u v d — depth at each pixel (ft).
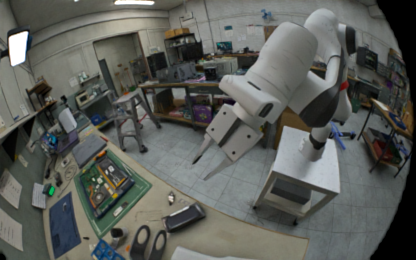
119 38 15.224
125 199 1.277
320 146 1.386
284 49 0.394
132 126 8.410
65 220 0.909
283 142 2.196
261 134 0.626
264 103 0.388
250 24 8.085
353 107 3.794
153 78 7.460
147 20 9.977
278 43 0.410
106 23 7.023
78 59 6.386
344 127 3.537
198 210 0.987
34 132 2.338
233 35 9.646
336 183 1.002
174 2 9.117
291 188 2.031
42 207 0.928
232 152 0.683
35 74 3.849
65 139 2.809
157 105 7.387
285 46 0.388
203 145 0.877
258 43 8.780
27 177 1.038
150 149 5.951
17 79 1.562
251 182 3.502
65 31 4.579
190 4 9.395
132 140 6.924
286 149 2.029
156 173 4.645
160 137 6.633
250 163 4.123
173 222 0.910
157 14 10.349
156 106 7.543
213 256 0.603
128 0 6.039
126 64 17.697
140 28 9.748
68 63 5.832
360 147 2.148
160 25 11.421
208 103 5.547
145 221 1.035
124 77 17.828
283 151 2.017
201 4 8.905
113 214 1.096
